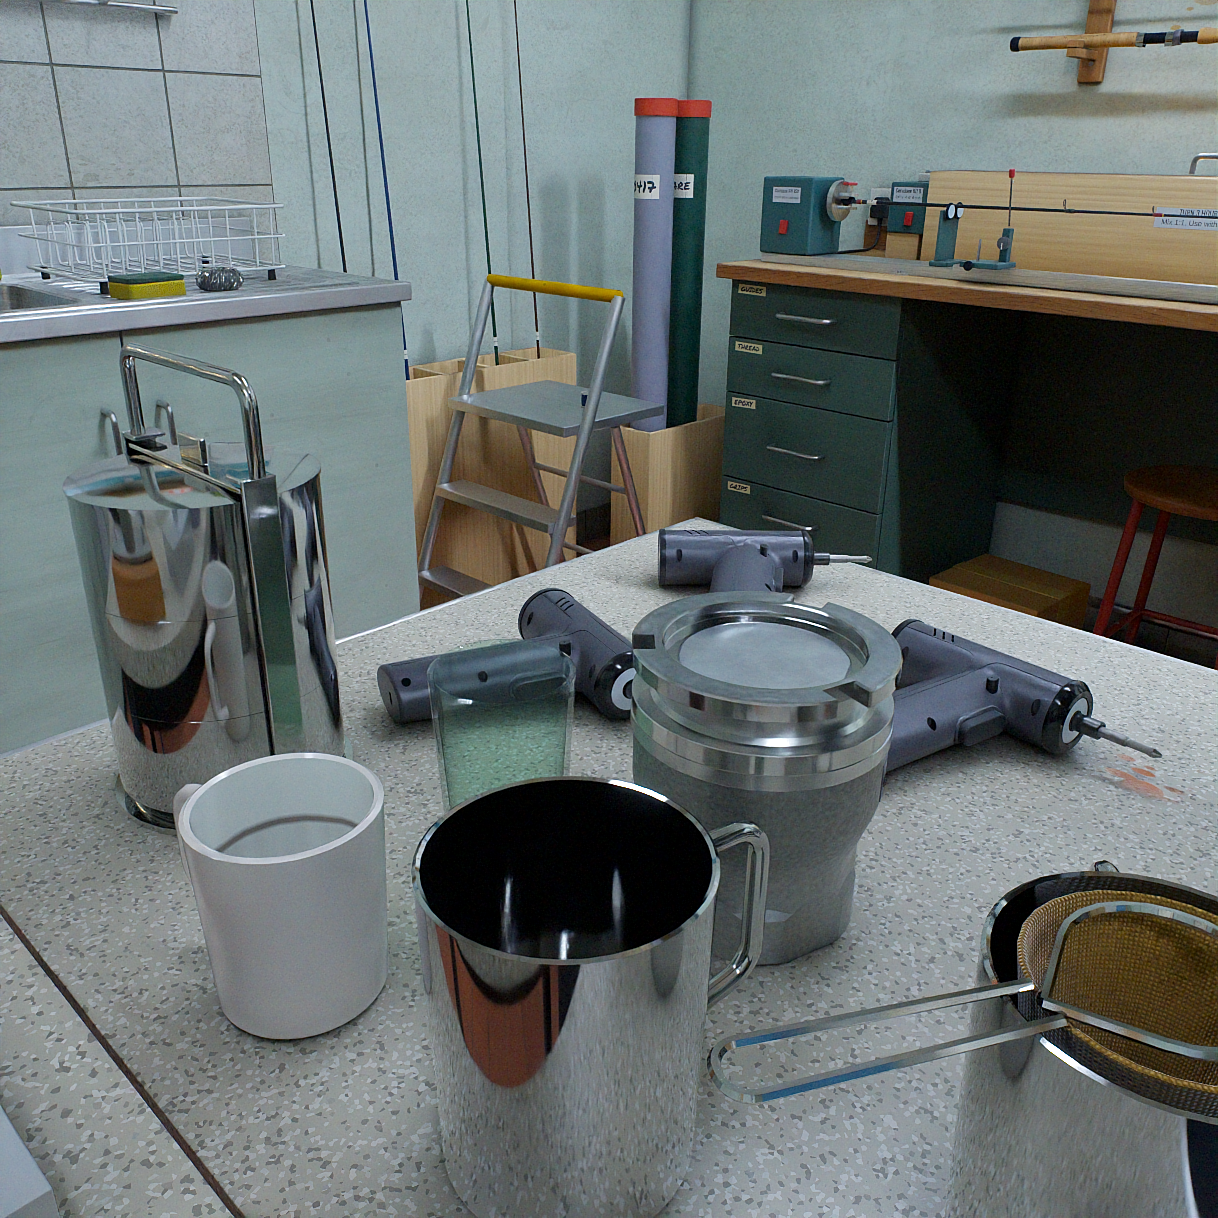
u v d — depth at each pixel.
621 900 0.410
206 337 1.660
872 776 0.464
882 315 2.130
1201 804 0.611
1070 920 0.321
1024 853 0.567
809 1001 0.466
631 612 0.854
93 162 1.963
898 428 2.220
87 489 0.529
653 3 2.814
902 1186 0.384
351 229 2.372
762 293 2.312
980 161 2.485
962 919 0.517
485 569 2.700
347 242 2.374
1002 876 0.548
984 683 0.661
